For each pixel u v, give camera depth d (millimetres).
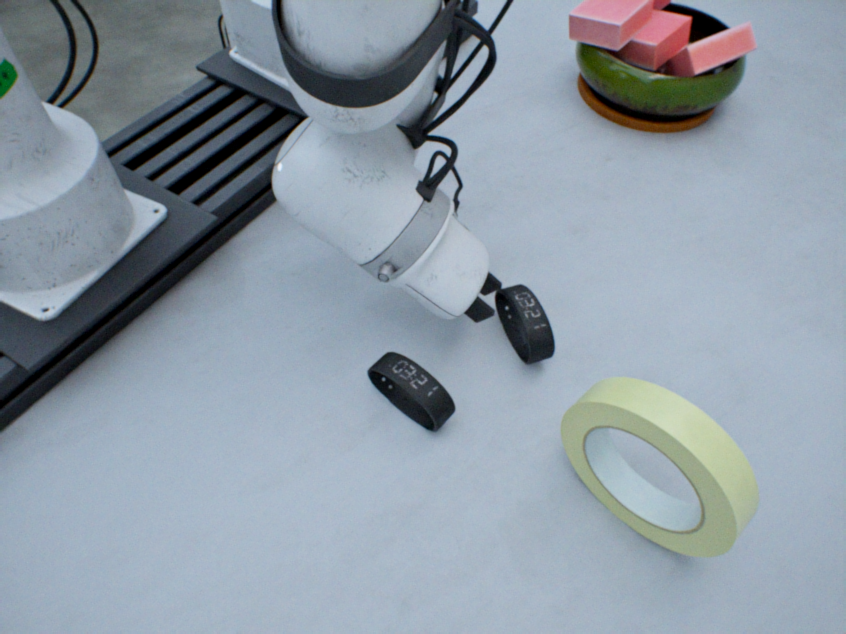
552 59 735
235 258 525
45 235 399
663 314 504
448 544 386
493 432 434
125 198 463
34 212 384
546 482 413
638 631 359
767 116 678
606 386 353
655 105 615
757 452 432
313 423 433
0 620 352
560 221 566
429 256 394
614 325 495
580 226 563
